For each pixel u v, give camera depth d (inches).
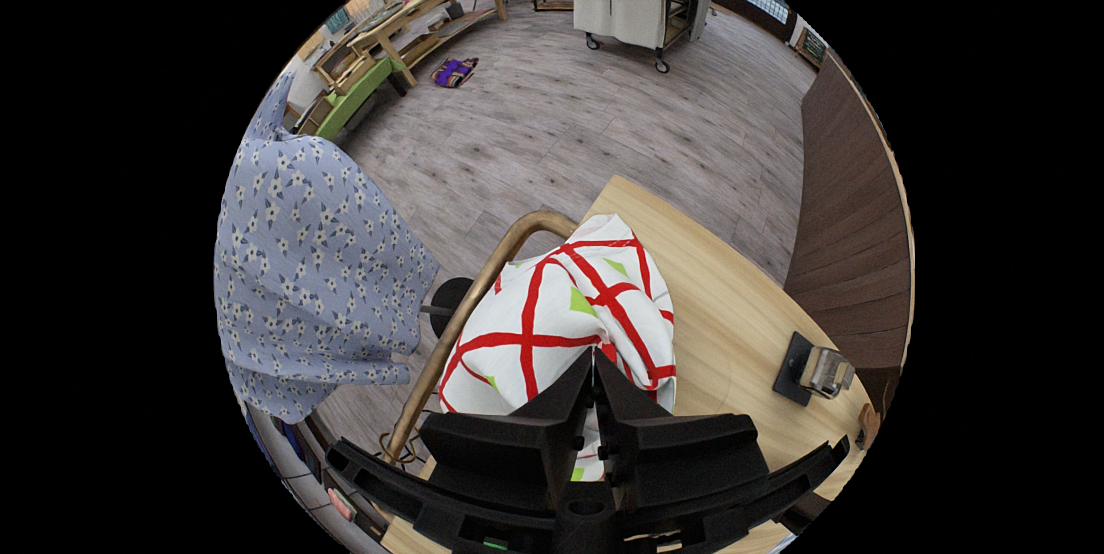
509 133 46.99
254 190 3.83
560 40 53.48
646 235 6.77
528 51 53.19
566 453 2.66
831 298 20.88
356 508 20.34
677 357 6.14
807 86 46.90
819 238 28.12
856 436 3.65
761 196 40.43
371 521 19.89
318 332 11.08
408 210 46.00
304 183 7.21
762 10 41.51
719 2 60.59
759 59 49.66
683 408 5.86
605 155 44.20
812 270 28.03
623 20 33.61
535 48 53.30
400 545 4.91
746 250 38.97
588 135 45.33
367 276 14.54
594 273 5.37
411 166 48.23
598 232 6.66
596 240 6.52
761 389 5.65
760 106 44.77
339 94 37.06
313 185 7.90
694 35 41.37
